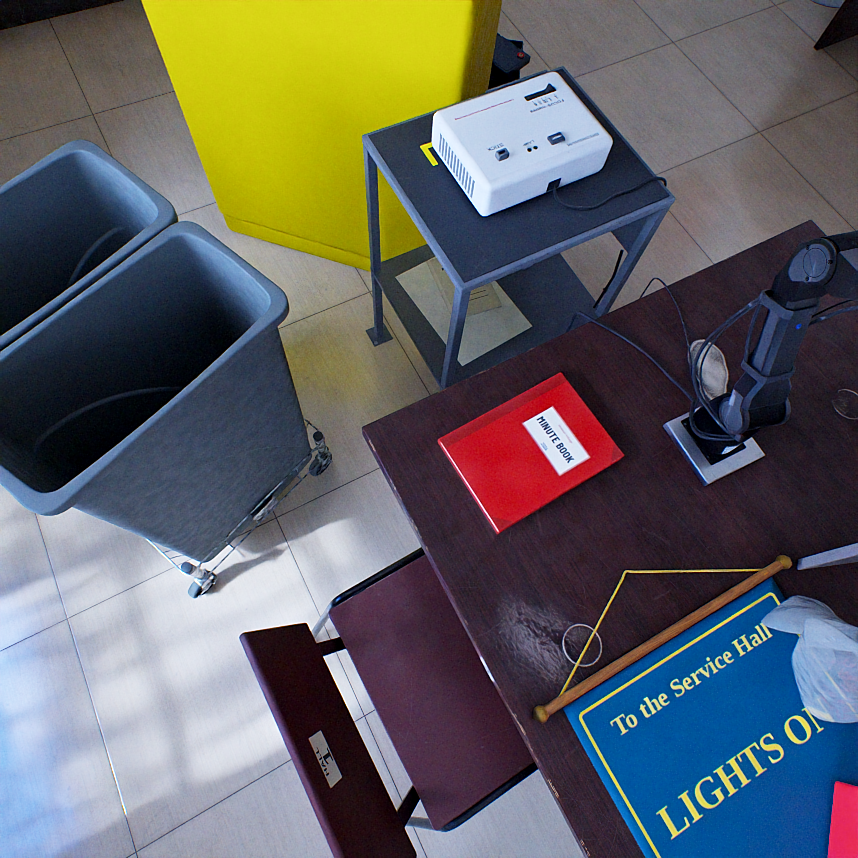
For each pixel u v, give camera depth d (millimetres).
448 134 1157
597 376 1129
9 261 1151
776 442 1096
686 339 1169
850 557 897
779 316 832
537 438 1051
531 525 1010
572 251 2185
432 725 1123
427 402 1088
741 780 880
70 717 1521
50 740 1500
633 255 1406
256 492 1491
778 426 1109
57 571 1654
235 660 1592
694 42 2667
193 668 1579
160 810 1456
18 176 1075
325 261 2106
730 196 2330
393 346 1989
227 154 1787
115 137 2268
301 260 2102
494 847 1464
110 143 2256
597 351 1150
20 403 1013
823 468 1081
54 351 1007
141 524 1138
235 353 966
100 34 2474
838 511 1051
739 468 1061
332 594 1670
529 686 913
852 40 2727
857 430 1115
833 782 886
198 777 1486
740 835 854
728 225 2273
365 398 1909
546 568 983
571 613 958
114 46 2453
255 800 1474
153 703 1543
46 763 1481
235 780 1488
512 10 2685
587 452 1046
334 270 2093
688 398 1122
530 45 2603
